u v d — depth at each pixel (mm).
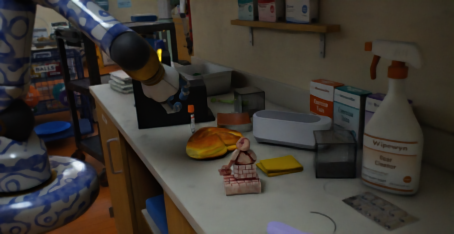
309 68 1169
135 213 1483
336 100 959
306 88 1201
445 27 764
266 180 800
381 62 921
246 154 748
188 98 1157
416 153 679
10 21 838
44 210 929
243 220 665
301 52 1190
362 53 969
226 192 746
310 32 1067
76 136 3018
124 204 1566
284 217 666
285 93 1274
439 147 802
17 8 835
